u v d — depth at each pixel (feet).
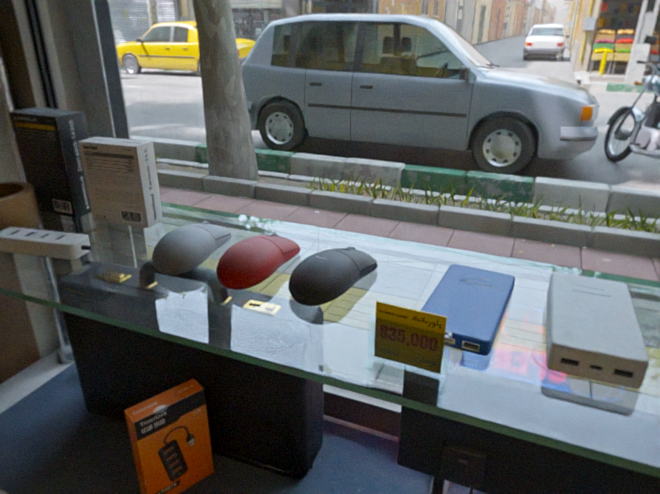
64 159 2.217
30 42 2.633
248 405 2.259
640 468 1.050
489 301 1.549
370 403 2.591
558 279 1.611
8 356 3.353
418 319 1.253
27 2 2.570
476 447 2.027
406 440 2.156
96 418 2.719
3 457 2.472
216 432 2.410
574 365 1.287
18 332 3.197
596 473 1.859
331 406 2.697
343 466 2.433
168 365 2.351
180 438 2.192
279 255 1.814
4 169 2.786
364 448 2.537
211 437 2.437
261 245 1.778
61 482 2.339
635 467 1.054
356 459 2.472
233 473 2.391
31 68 2.662
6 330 3.243
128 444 2.552
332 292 1.605
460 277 1.696
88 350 2.525
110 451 2.510
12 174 2.833
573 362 1.298
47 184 2.323
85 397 2.688
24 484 2.328
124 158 2.114
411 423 2.111
